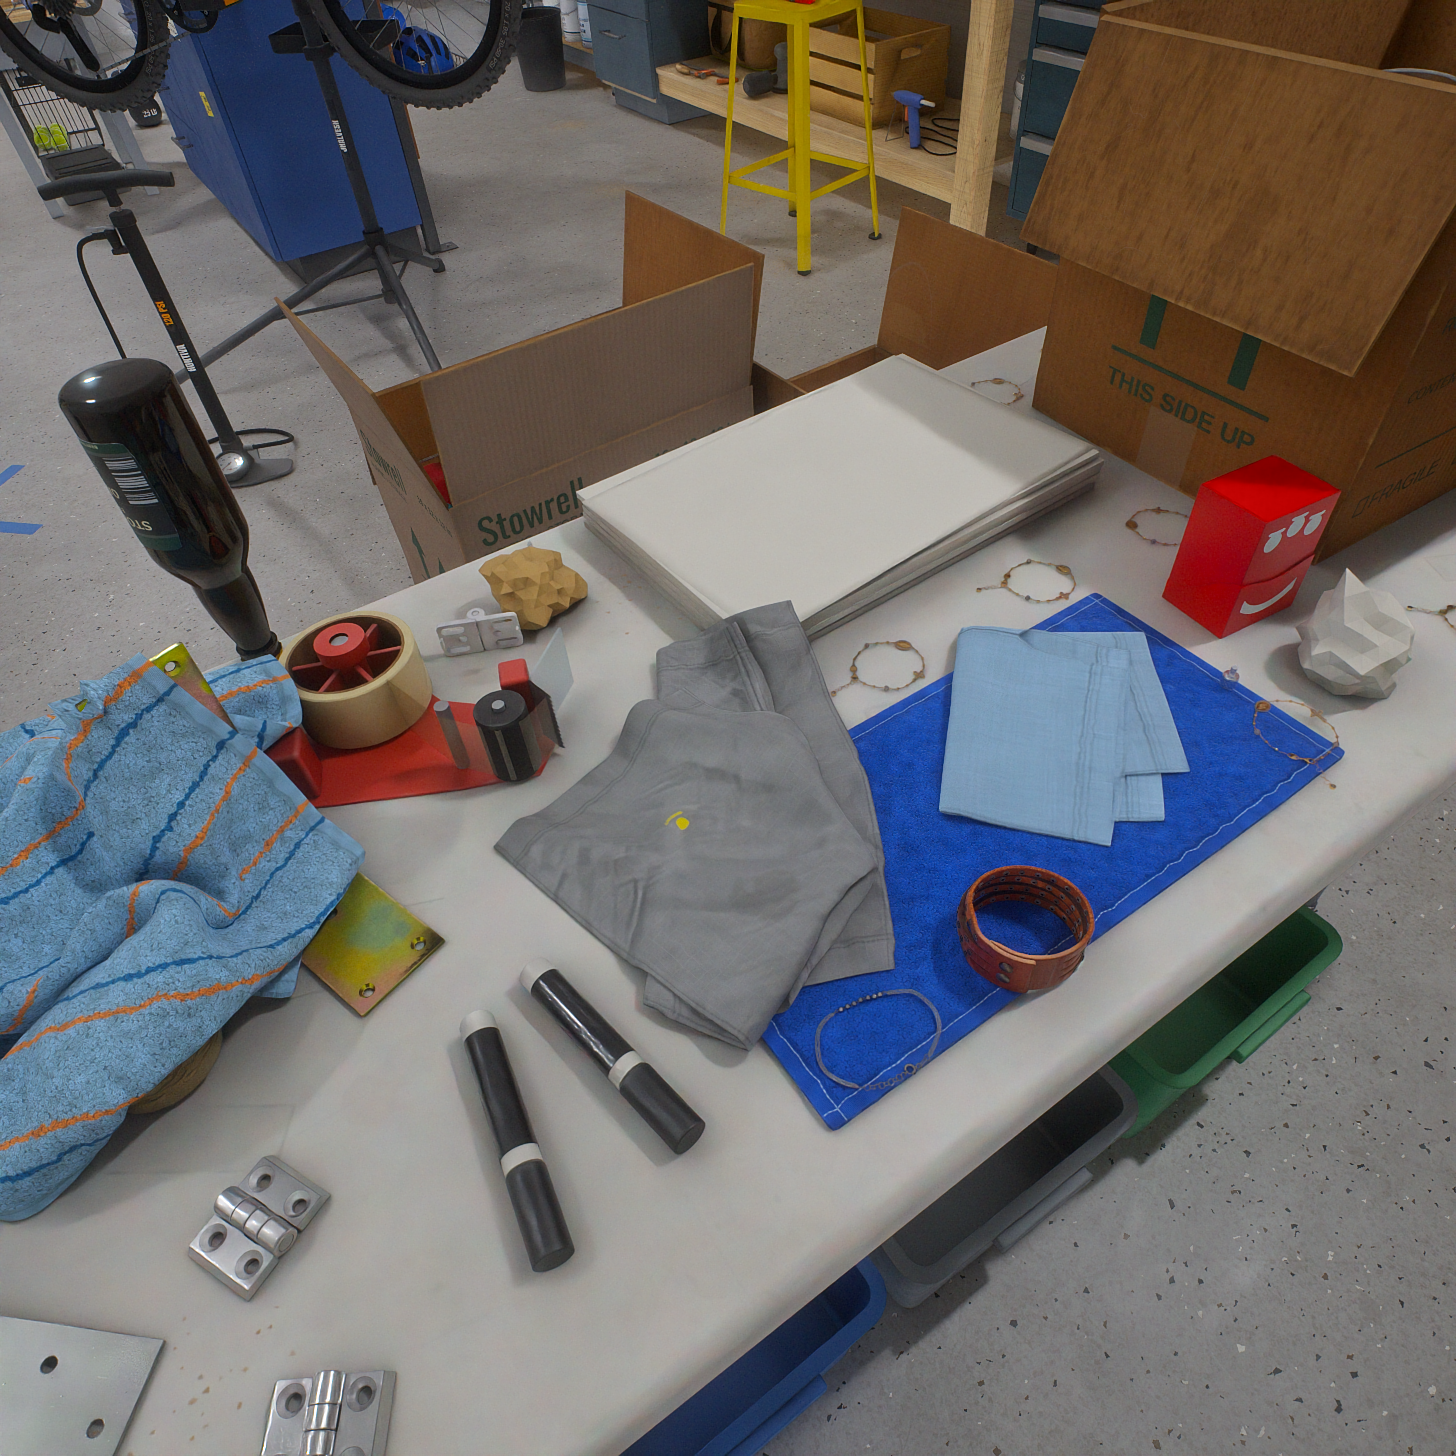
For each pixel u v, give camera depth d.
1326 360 0.633
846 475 0.824
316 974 0.558
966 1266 1.102
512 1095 0.489
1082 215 0.755
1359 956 1.336
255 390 2.671
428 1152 0.489
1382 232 0.596
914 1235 1.094
